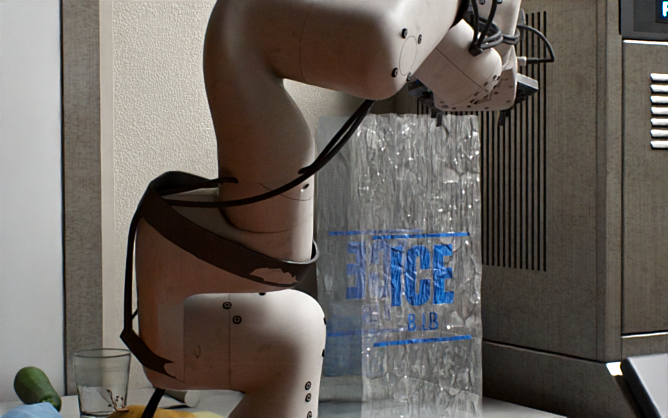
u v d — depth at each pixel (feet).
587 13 6.014
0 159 6.392
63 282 6.569
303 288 7.268
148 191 3.658
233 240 3.647
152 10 6.774
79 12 6.559
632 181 5.999
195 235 3.620
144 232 3.673
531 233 6.399
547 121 6.279
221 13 3.547
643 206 6.037
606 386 5.952
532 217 6.390
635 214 6.013
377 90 3.476
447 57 4.275
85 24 6.576
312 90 7.266
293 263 3.707
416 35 3.524
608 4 5.907
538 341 6.371
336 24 3.447
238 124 3.498
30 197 6.473
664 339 6.134
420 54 3.595
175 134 6.856
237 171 3.560
